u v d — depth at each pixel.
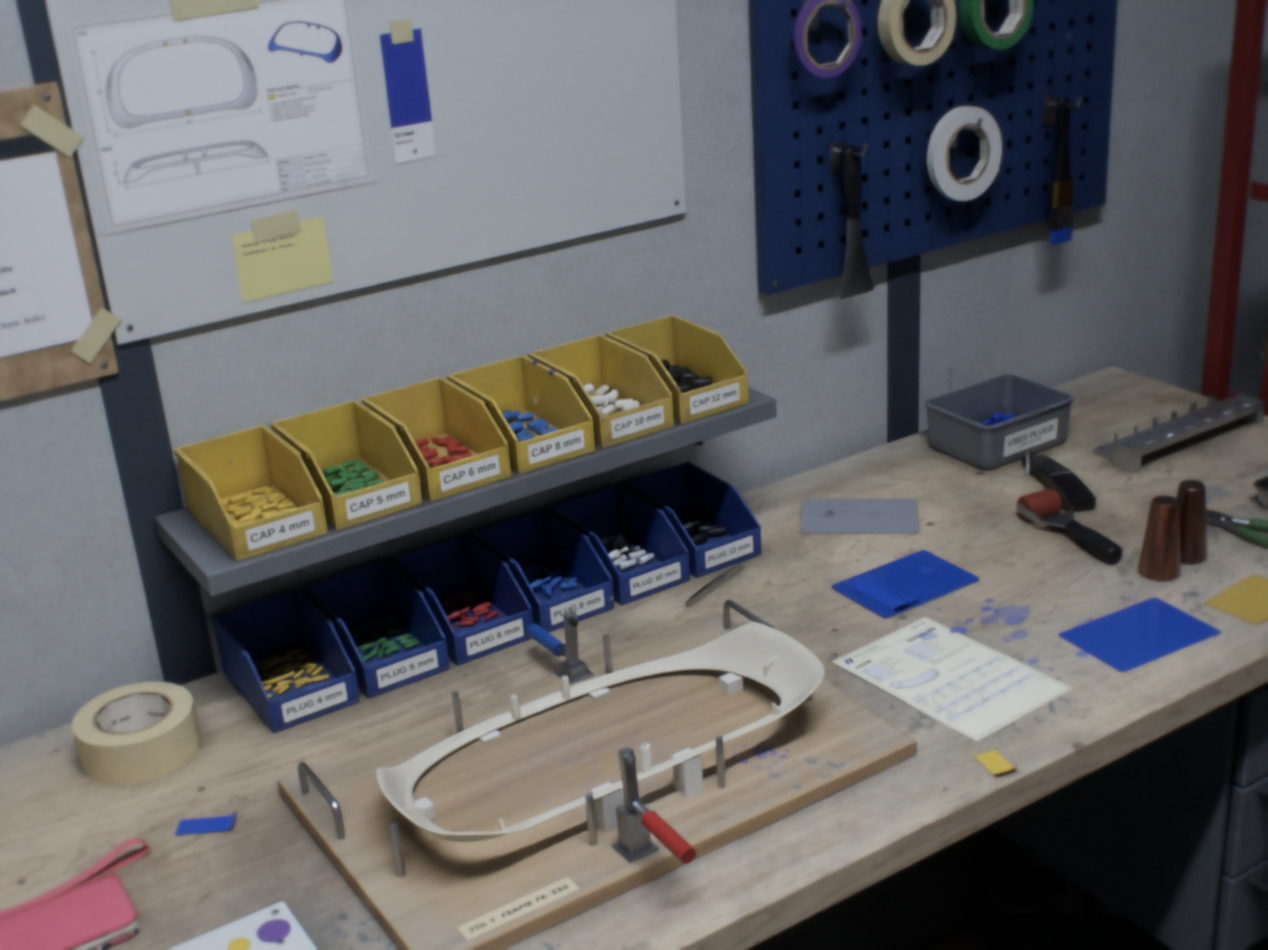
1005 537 1.968
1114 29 2.252
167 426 1.692
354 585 1.842
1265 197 2.273
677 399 1.844
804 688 1.552
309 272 1.714
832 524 2.026
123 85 1.546
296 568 1.621
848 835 1.442
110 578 1.711
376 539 1.663
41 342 1.580
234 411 1.728
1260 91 2.511
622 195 1.904
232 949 1.339
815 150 2.024
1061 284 2.398
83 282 1.586
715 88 1.940
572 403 1.805
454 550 1.904
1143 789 1.926
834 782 1.495
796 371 2.160
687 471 2.063
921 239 2.175
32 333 1.573
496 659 1.774
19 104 1.500
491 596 1.882
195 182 1.615
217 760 1.623
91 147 1.548
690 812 1.460
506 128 1.791
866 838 1.436
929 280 2.243
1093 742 1.556
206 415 1.712
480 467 1.717
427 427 1.847
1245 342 2.700
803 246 2.064
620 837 1.410
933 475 2.151
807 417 2.198
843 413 2.233
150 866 1.467
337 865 1.441
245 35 1.595
